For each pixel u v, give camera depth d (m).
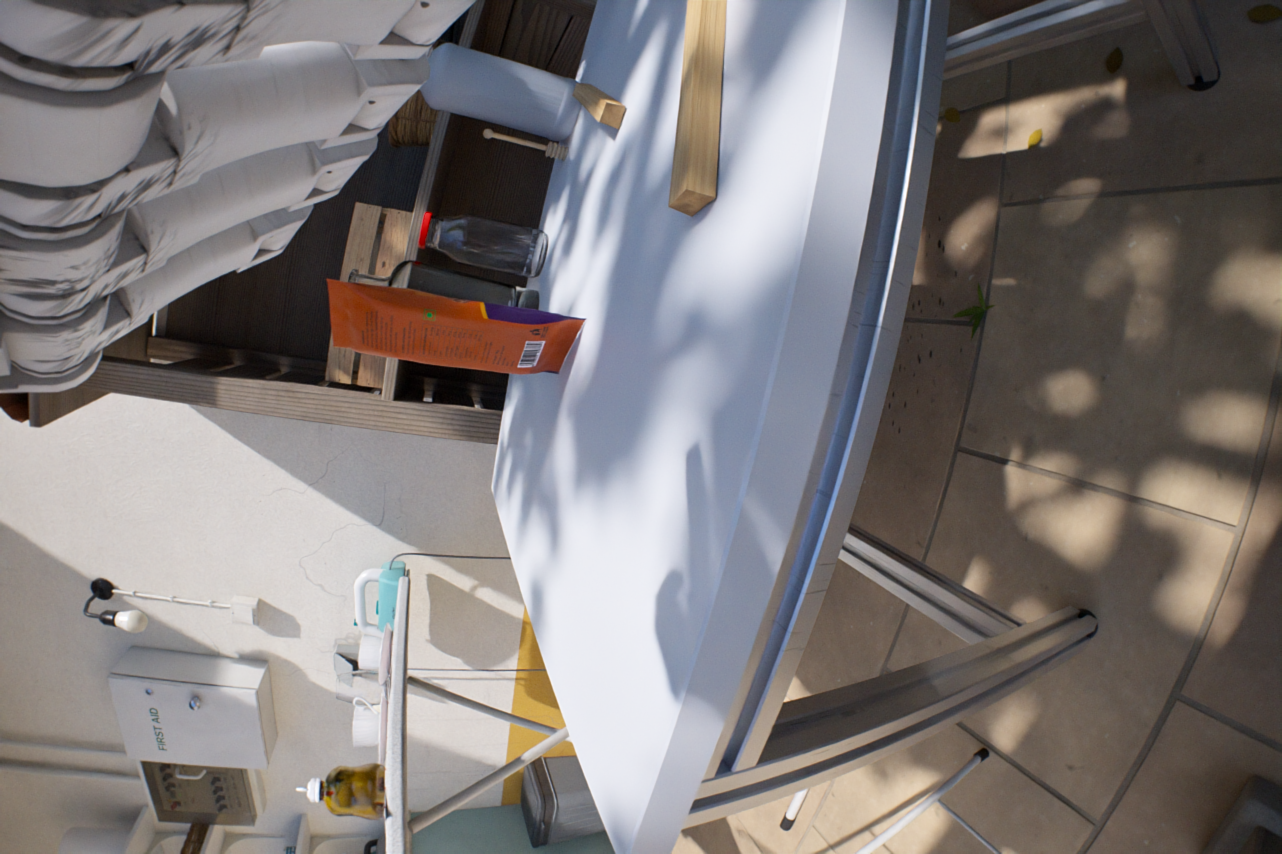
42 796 0.891
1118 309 0.548
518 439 0.586
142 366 0.616
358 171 1.074
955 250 0.821
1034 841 0.499
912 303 0.908
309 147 0.063
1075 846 0.449
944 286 0.841
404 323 0.337
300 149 0.061
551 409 0.453
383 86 0.054
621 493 0.279
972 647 0.413
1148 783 0.400
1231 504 0.395
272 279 1.041
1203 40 0.354
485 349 0.377
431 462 1.304
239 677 1.077
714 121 0.225
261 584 1.154
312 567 1.210
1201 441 0.436
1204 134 0.427
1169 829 0.361
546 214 0.649
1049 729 0.538
